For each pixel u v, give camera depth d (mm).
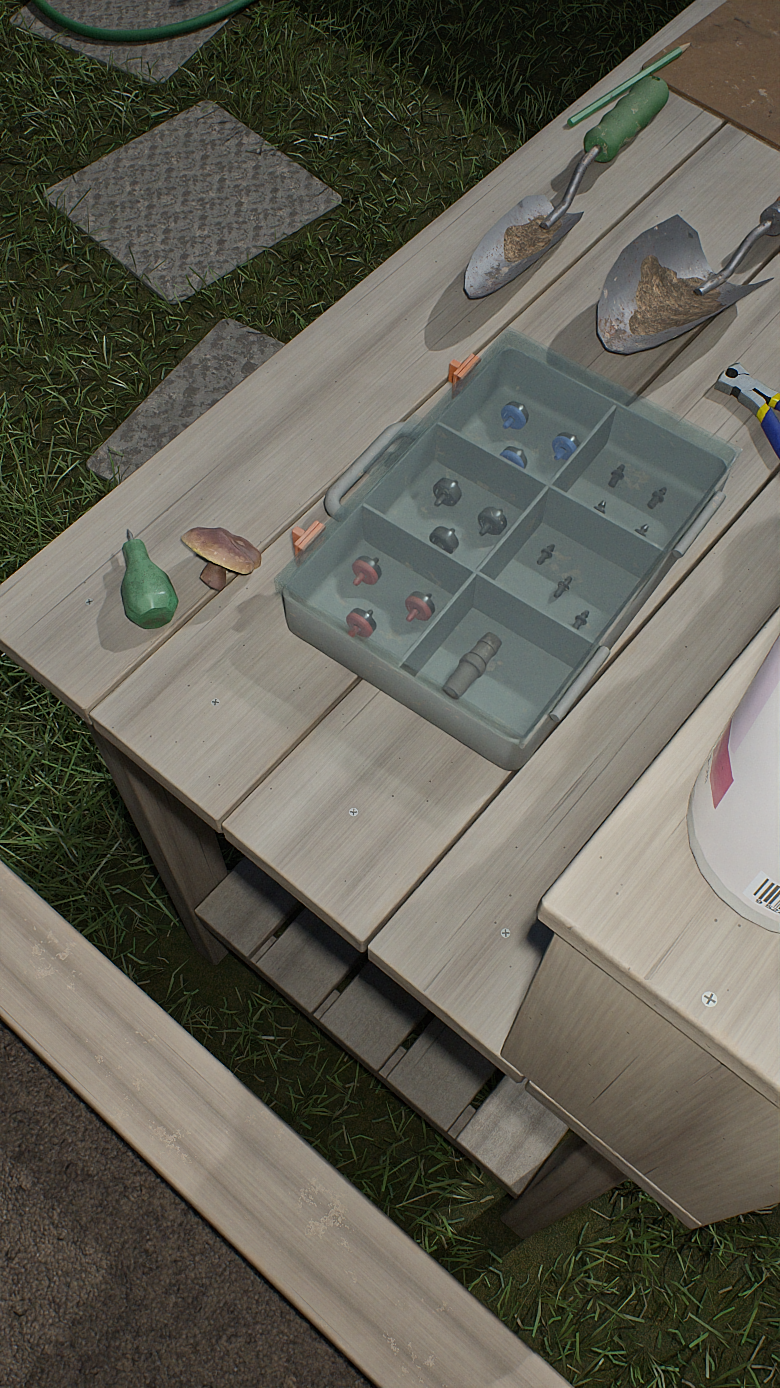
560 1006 528
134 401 1984
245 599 818
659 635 806
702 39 1103
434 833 739
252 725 773
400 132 2313
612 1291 1368
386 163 2271
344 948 1315
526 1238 1398
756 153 1035
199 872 1286
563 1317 1338
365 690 785
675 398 904
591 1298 1369
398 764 760
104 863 1612
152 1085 725
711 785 423
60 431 1957
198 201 2213
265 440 883
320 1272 678
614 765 761
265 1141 710
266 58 2332
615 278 900
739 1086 445
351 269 2139
